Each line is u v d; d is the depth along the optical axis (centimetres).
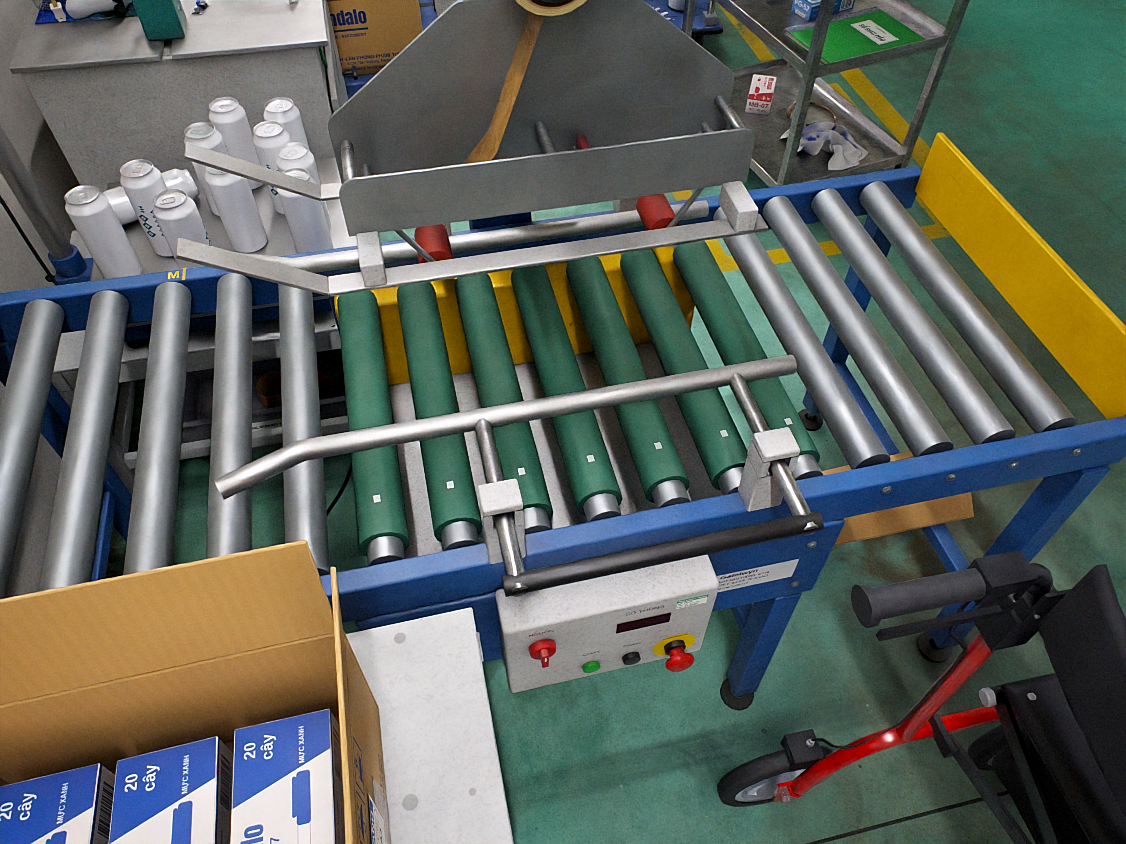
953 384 115.8
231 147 161.2
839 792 147.3
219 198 147.1
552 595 100.4
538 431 141.9
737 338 120.3
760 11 232.1
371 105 88.4
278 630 62.6
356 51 267.3
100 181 176.3
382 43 267.3
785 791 134.1
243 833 62.0
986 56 314.0
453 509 101.0
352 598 95.9
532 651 100.7
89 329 120.2
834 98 268.9
